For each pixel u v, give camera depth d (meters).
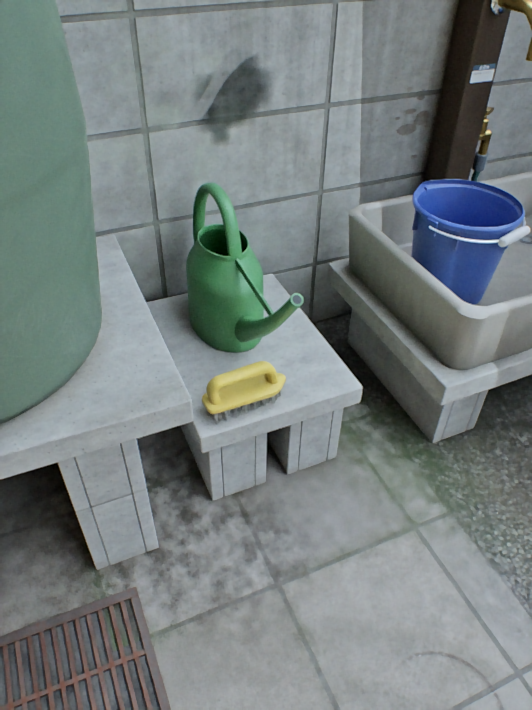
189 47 1.043
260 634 0.978
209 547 1.100
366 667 0.939
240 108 1.154
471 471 1.244
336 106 1.240
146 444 1.289
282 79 1.151
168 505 1.169
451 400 1.128
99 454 0.874
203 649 0.958
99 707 0.888
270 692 0.909
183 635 0.974
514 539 1.120
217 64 1.082
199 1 1.003
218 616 1.000
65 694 0.897
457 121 1.286
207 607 1.012
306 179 1.321
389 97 1.279
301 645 0.964
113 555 1.051
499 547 1.107
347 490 1.203
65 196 0.660
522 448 1.294
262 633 0.979
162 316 1.260
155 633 0.976
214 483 1.142
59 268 0.692
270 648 0.961
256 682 0.920
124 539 1.034
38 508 1.160
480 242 1.076
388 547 1.105
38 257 0.650
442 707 0.895
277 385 1.050
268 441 1.301
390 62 1.223
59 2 0.920
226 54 1.077
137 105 1.070
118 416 0.775
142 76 1.042
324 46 1.144
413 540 1.117
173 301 1.302
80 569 1.061
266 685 0.917
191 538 1.114
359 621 0.997
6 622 0.985
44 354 0.733
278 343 1.196
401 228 1.391
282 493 1.196
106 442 0.785
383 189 1.430
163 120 1.106
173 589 1.035
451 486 1.214
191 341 1.197
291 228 1.390
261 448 1.133
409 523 1.144
